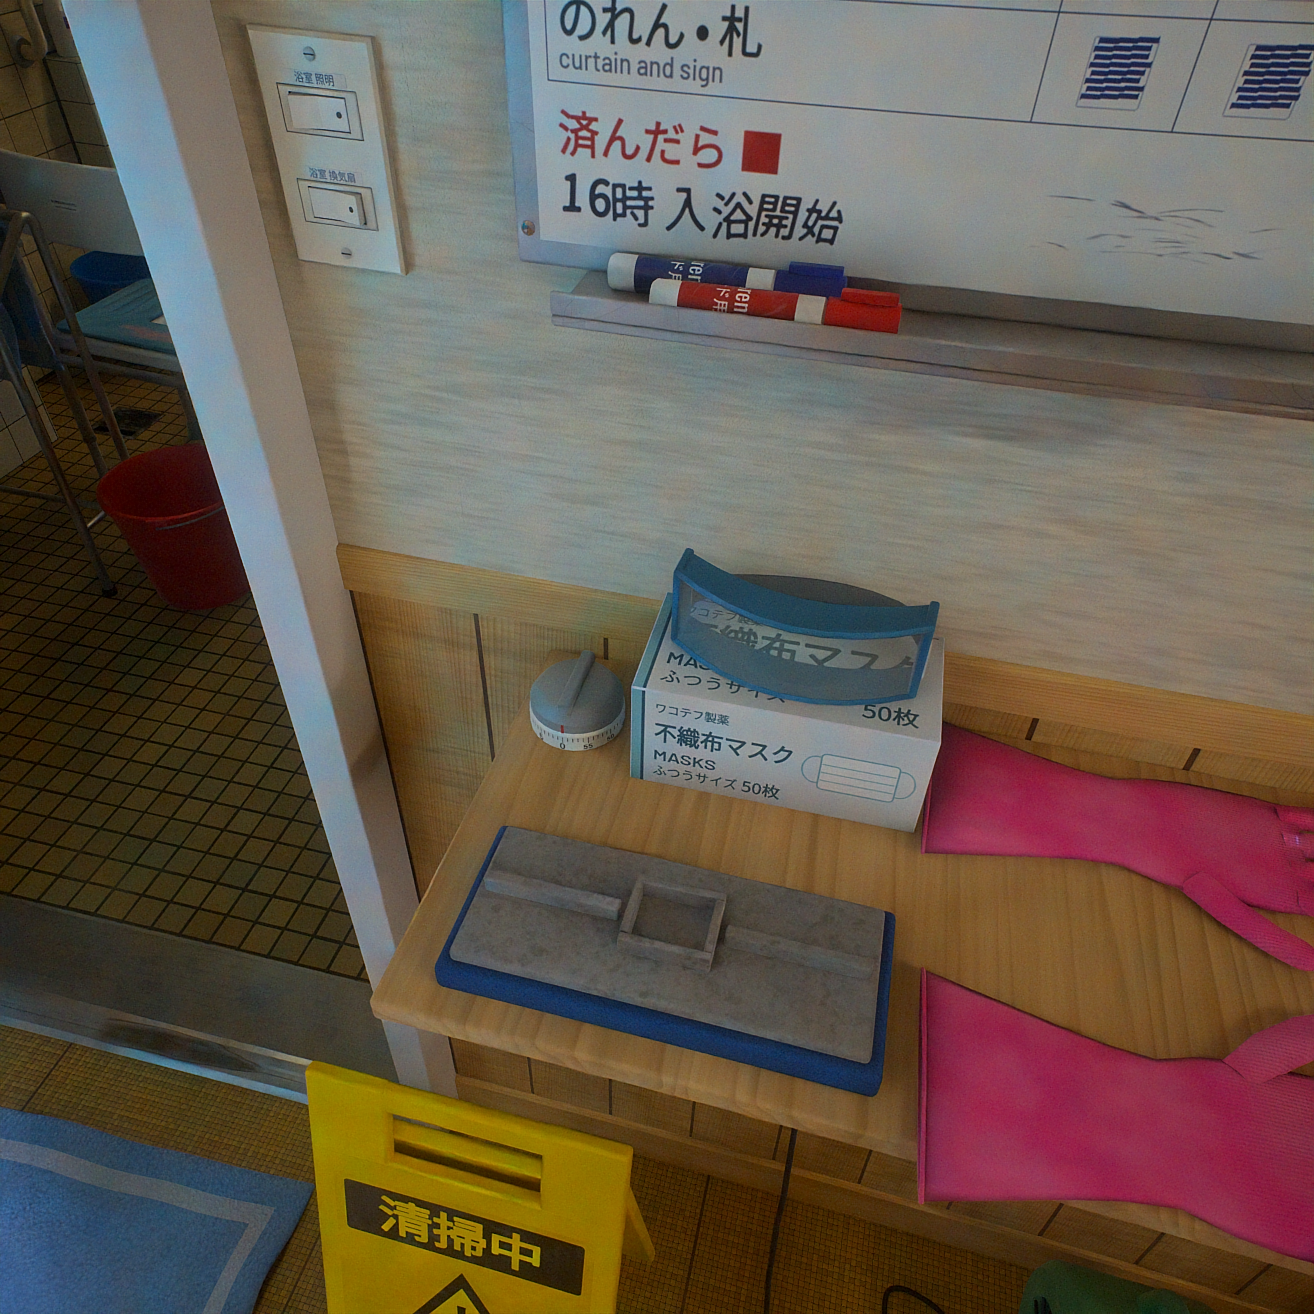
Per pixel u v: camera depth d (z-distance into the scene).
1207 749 0.685
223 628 2.108
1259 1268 1.126
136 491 2.133
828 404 0.600
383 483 0.723
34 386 2.543
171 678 1.993
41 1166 1.311
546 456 0.673
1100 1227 1.162
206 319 0.602
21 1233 1.258
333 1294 0.949
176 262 0.582
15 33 2.626
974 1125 0.511
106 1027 1.453
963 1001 0.562
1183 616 0.633
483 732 0.875
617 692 0.705
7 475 2.513
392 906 1.011
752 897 0.584
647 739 0.659
